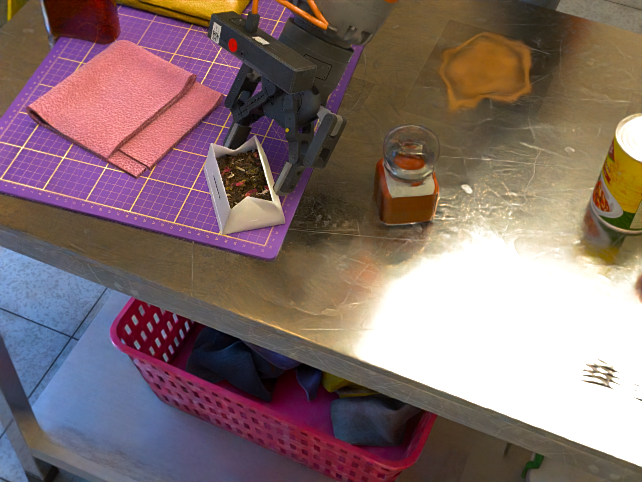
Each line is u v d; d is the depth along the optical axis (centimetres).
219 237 98.9
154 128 107.7
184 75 110.7
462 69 116.6
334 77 96.1
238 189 100.5
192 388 144.8
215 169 100.9
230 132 103.2
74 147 106.5
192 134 108.2
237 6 120.1
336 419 156.0
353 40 93.7
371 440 154.0
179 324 162.7
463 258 98.3
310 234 99.9
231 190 101.0
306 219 101.1
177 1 119.2
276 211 98.7
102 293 192.4
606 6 255.0
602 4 255.5
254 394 157.8
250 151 103.8
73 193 102.2
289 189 99.1
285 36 95.2
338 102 112.1
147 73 112.3
